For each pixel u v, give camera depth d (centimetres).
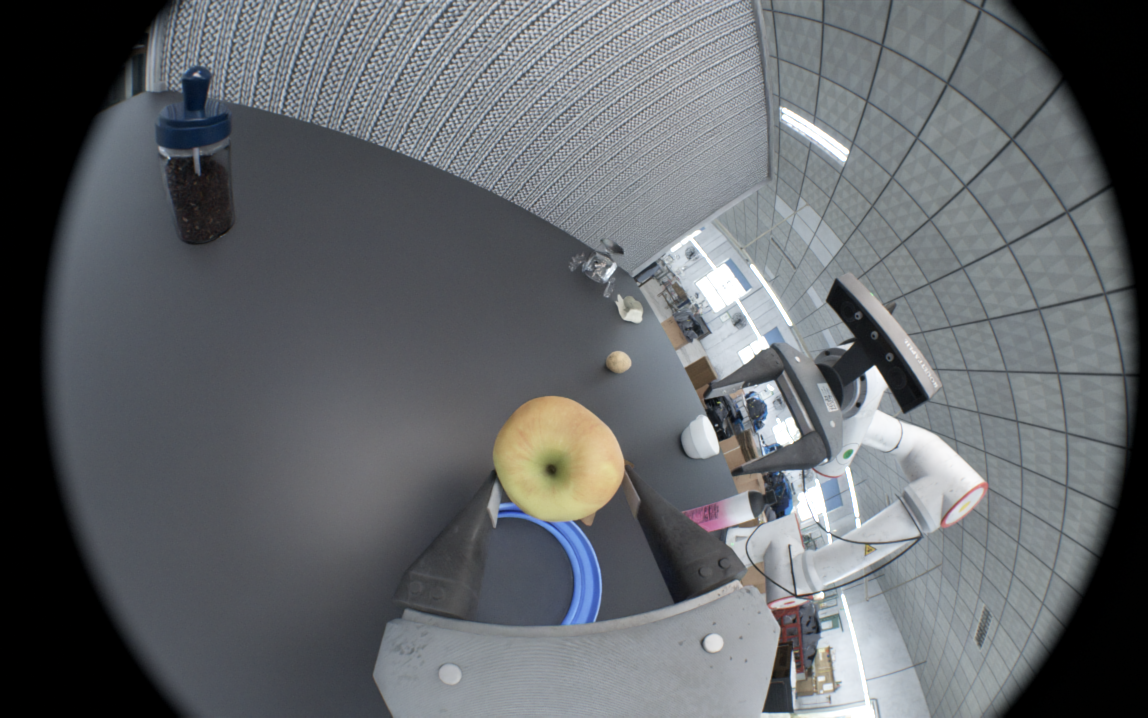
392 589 7.8
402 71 14.7
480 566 6.1
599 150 53.3
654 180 69.9
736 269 929.2
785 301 674.1
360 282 17.7
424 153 34.1
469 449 20.7
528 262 48.8
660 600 24.0
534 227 61.8
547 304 45.9
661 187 73.9
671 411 66.7
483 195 49.3
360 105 15.5
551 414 10.6
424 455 16.8
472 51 17.6
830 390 13.9
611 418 42.3
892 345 7.7
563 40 20.8
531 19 14.7
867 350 10.4
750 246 700.6
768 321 844.4
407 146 30.0
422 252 27.1
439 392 21.3
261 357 7.1
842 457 17.4
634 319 76.4
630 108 41.5
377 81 13.5
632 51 25.2
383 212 23.1
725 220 764.8
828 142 120.1
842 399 12.7
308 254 12.5
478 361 27.3
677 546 6.6
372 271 19.5
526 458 9.9
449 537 6.4
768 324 844.6
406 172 29.9
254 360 6.4
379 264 20.5
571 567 19.7
